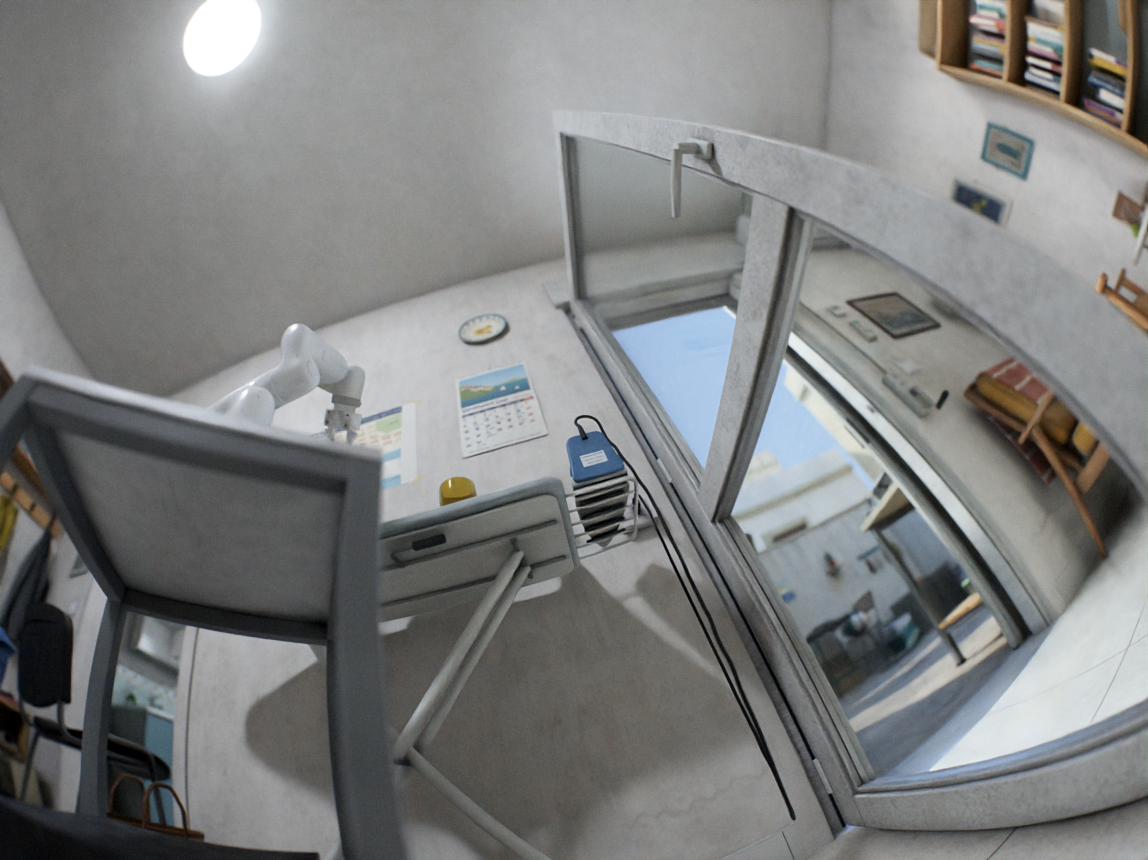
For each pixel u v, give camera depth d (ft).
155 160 3.858
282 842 1.688
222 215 5.147
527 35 4.906
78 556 3.643
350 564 0.891
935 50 3.124
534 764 2.303
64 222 3.318
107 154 3.192
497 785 2.201
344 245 6.464
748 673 2.579
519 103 5.724
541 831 1.952
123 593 1.147
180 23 2.481
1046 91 2.012
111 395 0.719
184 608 1.349
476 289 7.421
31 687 0.998
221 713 2.420
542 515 2.525
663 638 2.878
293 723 2.460
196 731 2.236
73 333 4.682
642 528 3.577
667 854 1.756
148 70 2.712
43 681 1.118
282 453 1.000
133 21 1.861
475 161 6.233
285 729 2.412
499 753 2.370
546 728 2.487
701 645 2.794
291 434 1.058
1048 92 1.988
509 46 4.976
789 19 5.157
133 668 4.703
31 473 3.269
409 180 6.102
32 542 3.088
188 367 6.619
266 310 6.653
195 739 2.175
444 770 2.278
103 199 3.647
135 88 2.774
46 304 3.895
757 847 1.656
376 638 0.792
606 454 2.710
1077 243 2.758
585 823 1.978
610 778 2.193
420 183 6.202
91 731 0.623
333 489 1.087
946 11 2.477
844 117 6.391
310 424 5.195
